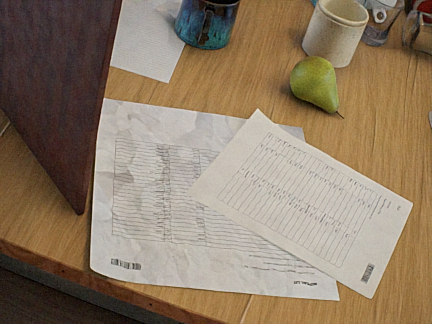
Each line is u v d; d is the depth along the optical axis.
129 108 1.010
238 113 1.065
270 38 1.246
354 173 1.030
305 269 0.871
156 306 0.794
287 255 0.881
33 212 0.828
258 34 1.246
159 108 1.026
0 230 0.795
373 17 1.287
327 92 1.093
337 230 0.935
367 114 1.152
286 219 0.924
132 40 1.136
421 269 0.921
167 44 1.152
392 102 1.199
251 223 0.904
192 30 1.146
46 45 0.776
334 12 1.253
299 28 1.300
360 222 0.958
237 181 0.955
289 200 0.952
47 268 0.800
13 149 0.894
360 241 0.931
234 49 1.190
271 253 0.877
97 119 0.742
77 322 1.024
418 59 1.340
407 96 1.227
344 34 1.179
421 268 0.923
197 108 1.049
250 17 1.283
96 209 0.845
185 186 0.924
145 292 0.787
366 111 1.157
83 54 0.714
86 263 0.795
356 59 1.272
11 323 0.990
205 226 0.882
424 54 1.363
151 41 1.147
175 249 0.842
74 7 0.701
